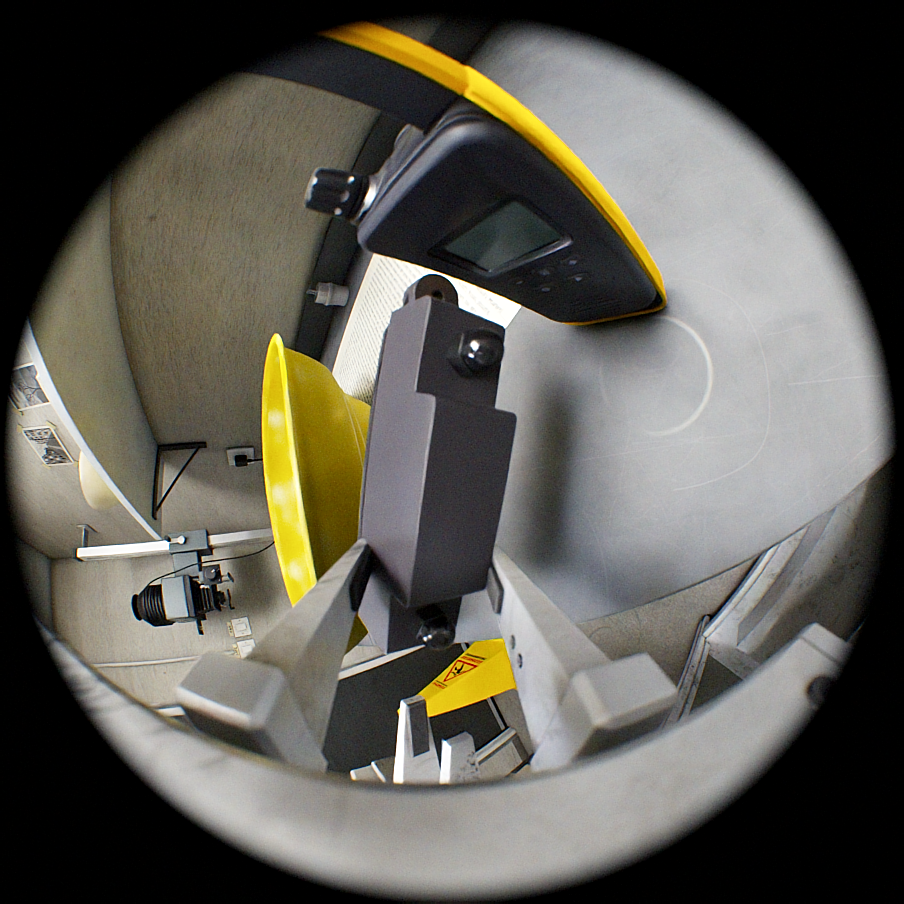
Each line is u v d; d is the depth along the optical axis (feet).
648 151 0.261
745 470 0.275
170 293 0.988
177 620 2.077
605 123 0.292
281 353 0.517
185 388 1.544
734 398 0.281
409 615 0.294
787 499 0.221
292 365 0.557
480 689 3.446
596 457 0.474
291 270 1.316
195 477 2.340
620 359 0.419
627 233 0.203
